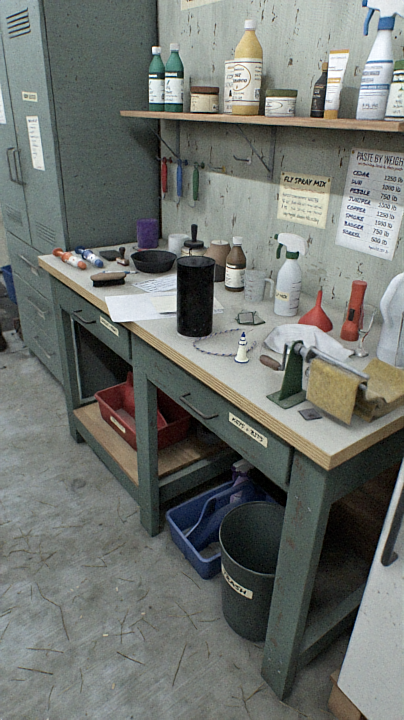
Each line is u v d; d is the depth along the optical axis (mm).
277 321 1381
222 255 1646
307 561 1036
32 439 2299
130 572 1655
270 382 1067
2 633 1452
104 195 2015
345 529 1764
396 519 828
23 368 2916
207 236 1939
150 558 1709
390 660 1000
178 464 1865
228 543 1500
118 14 1767
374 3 1028
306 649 1254
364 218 1332
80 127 1847
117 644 1432
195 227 1748
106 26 1759
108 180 2000
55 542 1760
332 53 1161
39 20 1626
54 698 1296
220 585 1619
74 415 2189
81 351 2256
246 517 1512
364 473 1018
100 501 1949
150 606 1544
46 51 1677
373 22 1168
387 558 873
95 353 2308
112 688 1321
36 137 1931
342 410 886
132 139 1991
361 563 1714
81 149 1883
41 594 1570
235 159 1596
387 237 1290
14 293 3745
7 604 1536
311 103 1280
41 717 1255
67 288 1788
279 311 1415
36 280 2458
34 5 1626
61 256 1820
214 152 1768
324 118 1212
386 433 953
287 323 1370
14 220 2484
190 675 1359
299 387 1016
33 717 1255
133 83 1901
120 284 1623
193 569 1673
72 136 1843
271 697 1313
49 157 1877
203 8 1619
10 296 3853
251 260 1761
